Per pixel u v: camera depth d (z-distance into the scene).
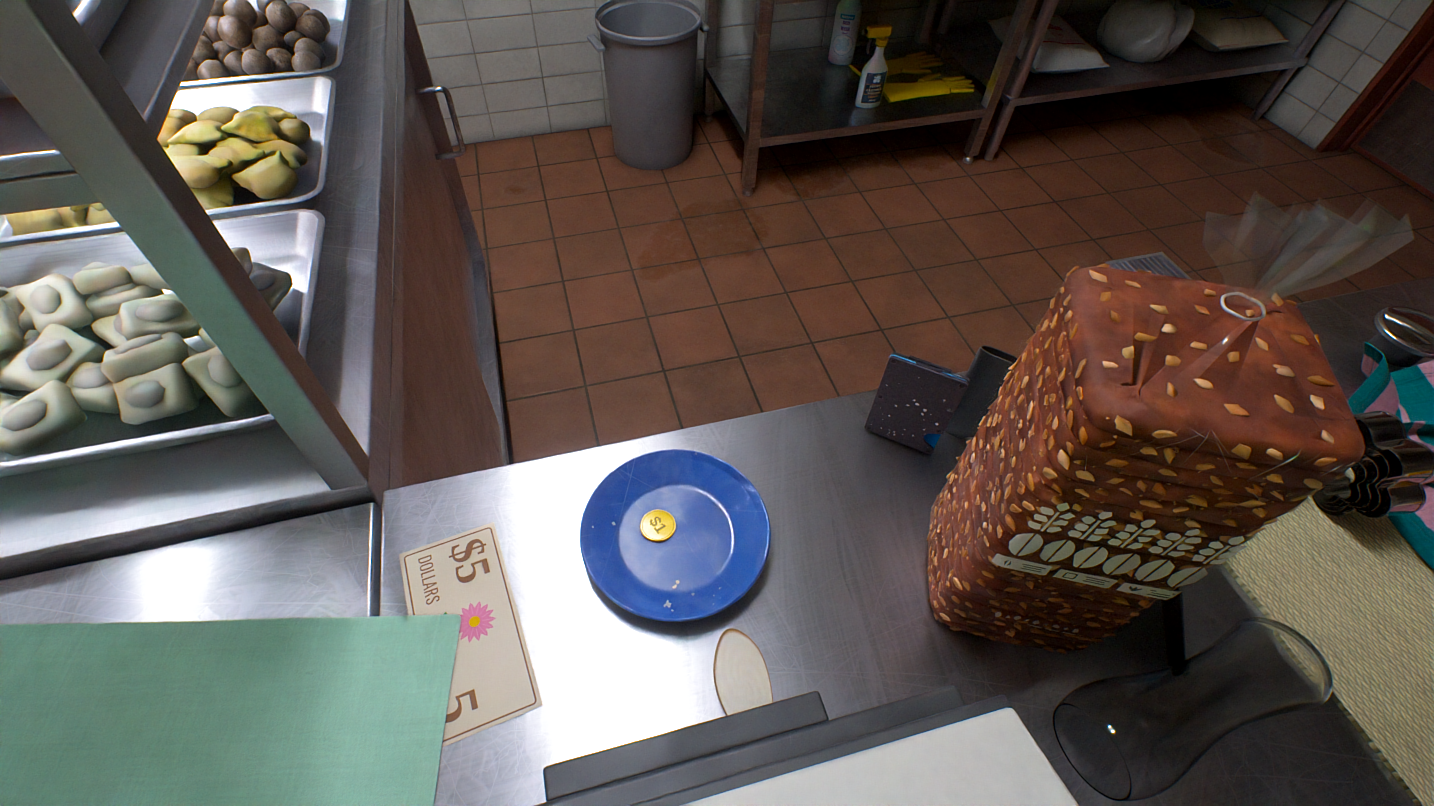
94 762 0.381
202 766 0.379
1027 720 0.399
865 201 2.158
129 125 0.275
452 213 1.496
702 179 2.225
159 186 0.288
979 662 0.419
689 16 2.068
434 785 0.374
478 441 1.065
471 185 2.195
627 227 2.063
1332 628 0.430
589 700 0.404
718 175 2.240
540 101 2.299
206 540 0.466
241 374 0.374
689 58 2.014
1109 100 2.578
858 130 2.079
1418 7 2.020
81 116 0.259
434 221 1.216
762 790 0.273
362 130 0.769
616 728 0.394
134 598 0.441
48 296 0.527
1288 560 0.459
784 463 0.510
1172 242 2.043
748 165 2.077
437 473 0.732
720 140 2.375
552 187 2.191
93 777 0.376
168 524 0.458
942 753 0.281
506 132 2.353
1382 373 0.531
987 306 1.861
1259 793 0.377
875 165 2.287
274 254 0.625
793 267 1.954
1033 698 0.406
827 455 0.514
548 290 1.885
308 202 0.647
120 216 0.292
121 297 0.548
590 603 0.441
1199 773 0.382
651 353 1.740
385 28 0.936
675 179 2.224
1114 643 0.427
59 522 0.458
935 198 2.172
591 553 0.446
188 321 0.535
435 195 1.292
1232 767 0.385
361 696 0.403
